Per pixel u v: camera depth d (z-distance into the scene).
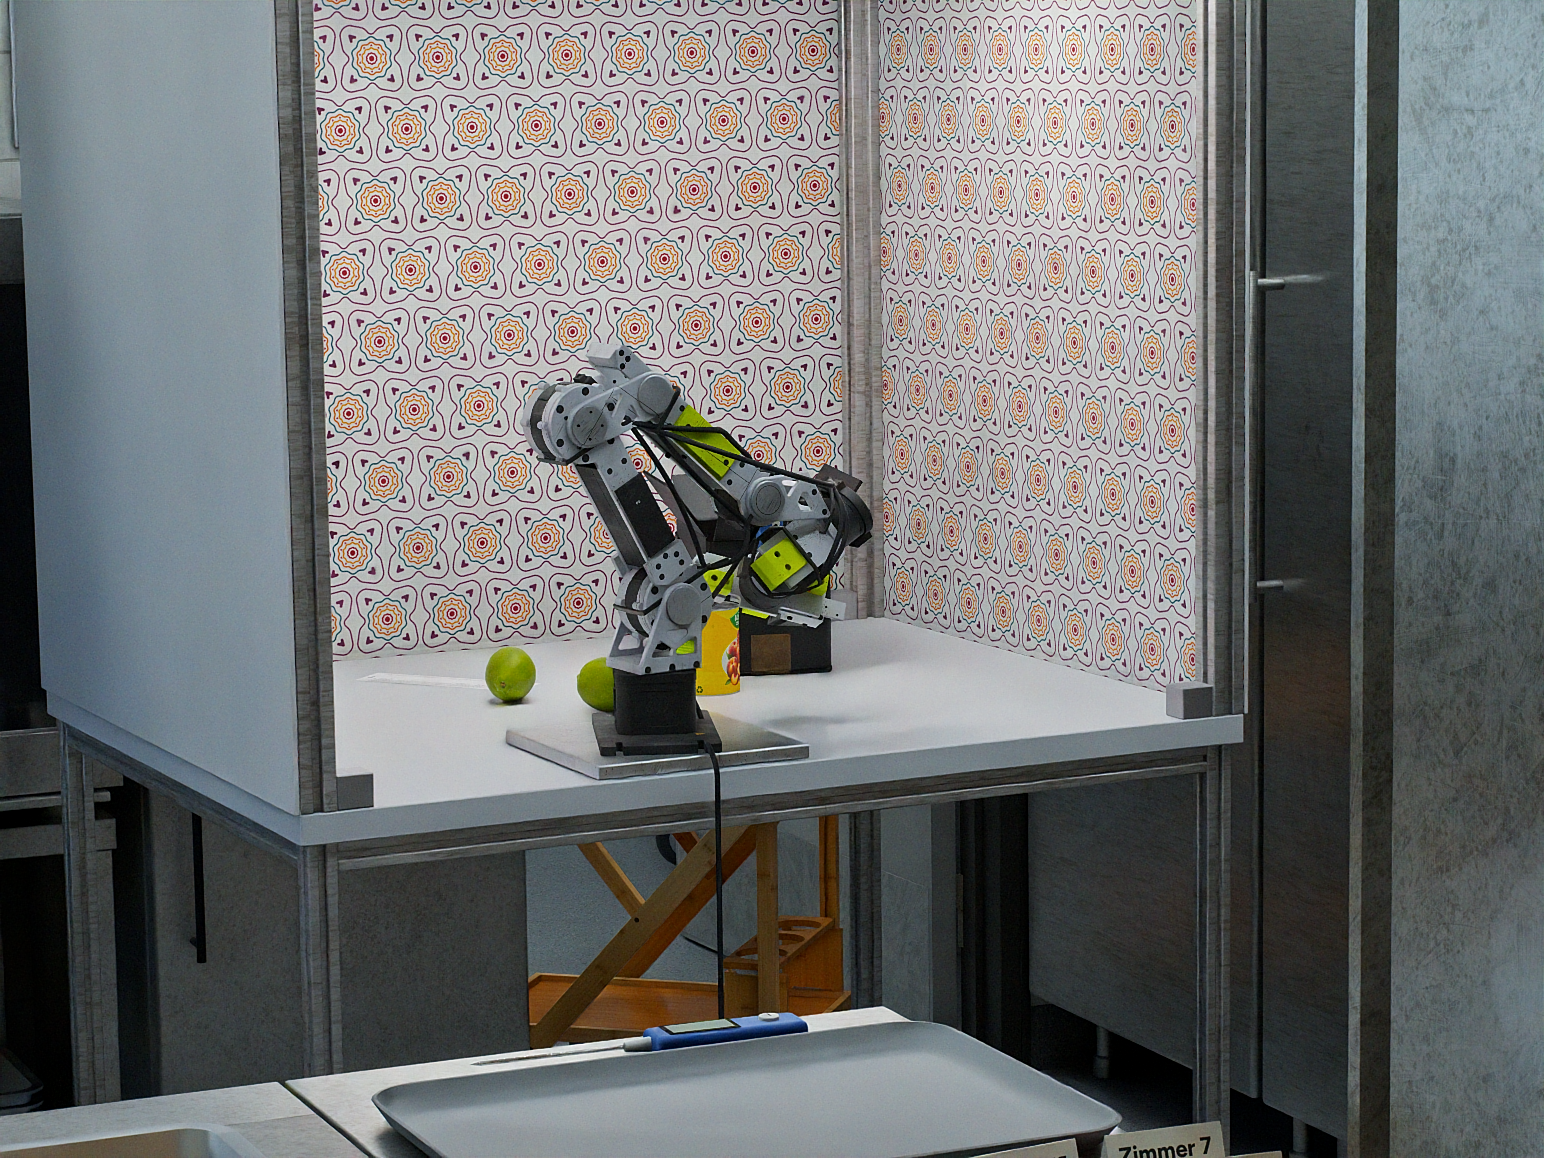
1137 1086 6.213
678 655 4.177
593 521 4.984
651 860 7.945
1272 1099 5.579
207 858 4.944
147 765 4.346
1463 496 2.271
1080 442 4.666
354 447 4.827
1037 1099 2.814
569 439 4.085
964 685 4.609
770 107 5.025
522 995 5.141
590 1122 2.784
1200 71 4.302
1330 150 5.263
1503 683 2.247
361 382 4.821
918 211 4.980
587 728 4.275
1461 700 2.288
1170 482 4.494
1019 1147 2.666
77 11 4.346
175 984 4.948
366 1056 5.064
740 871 7.003
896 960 6.496
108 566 4.401
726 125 5.001
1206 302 4.335
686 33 4.960
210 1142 2.778
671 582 4.170
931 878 6.368
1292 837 5.478
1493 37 2.211
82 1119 2.827
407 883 5.057
